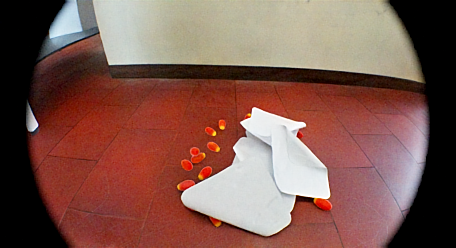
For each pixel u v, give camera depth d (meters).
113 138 0.543
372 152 0.516
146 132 0.572
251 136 0.533
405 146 0.537
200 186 0.338
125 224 0.333
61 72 1.057
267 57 0.875
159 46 0.847
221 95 0.796
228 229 0.338
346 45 0.822
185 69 0.906
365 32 0.777
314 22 0.769
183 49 0.856
